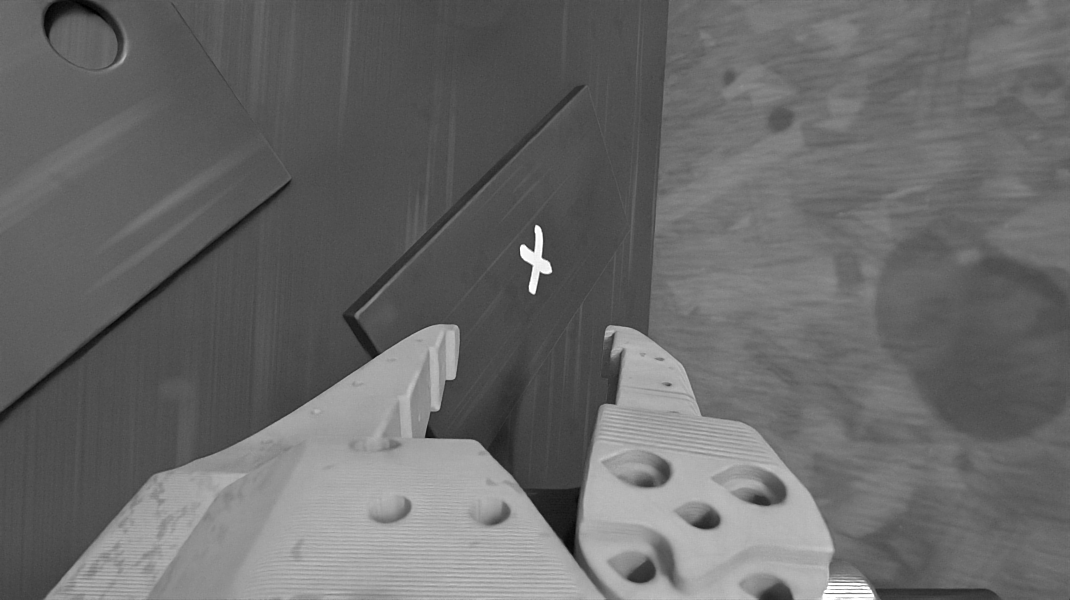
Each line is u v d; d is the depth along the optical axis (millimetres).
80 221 86
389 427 84
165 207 95
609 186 214
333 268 126
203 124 99
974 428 210
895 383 224
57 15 84
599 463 53
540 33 182
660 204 282
